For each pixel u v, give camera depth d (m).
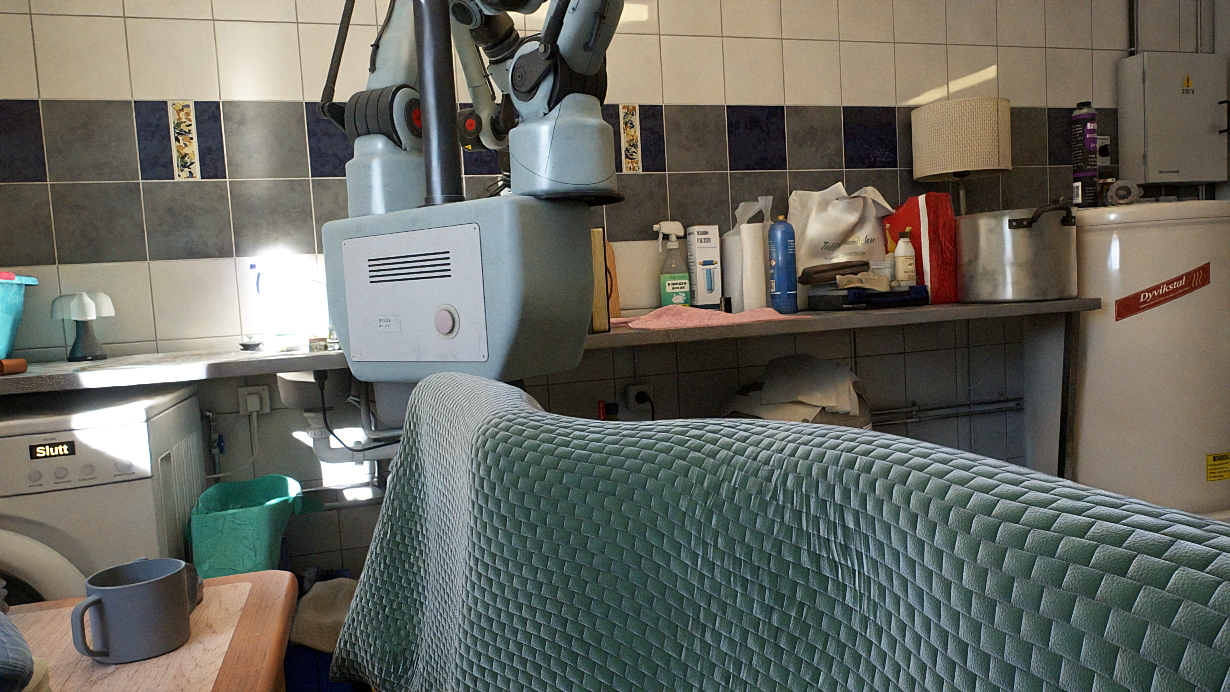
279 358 1.662
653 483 0.470
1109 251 2.307
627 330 1.953
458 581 0.684
